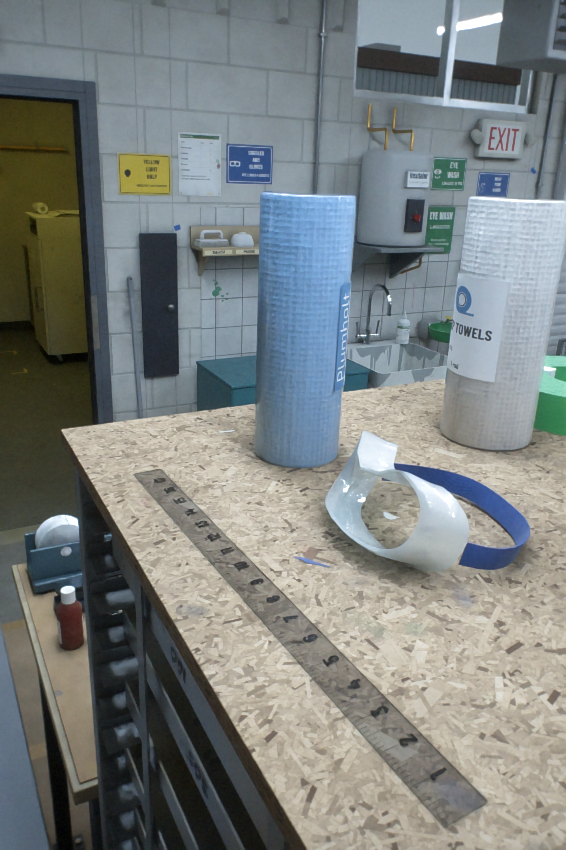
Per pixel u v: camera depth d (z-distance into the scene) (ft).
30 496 12.794
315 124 11.328
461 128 12.675
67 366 20.884
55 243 19.801
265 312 2.305
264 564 1.841
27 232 21.362
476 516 2.143
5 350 22.349
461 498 2.258
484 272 2.463
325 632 1.580
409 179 11.036
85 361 21.472
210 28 10.089
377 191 11.256
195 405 11.991
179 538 1.952
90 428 2.726
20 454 14.583
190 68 10.141
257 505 2.159
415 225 11.358
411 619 1.638
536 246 2.380
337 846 1.082
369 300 12.735
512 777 1.218
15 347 22.745
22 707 7.882
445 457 2.578
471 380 2.599
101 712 3.097
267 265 2.248
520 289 2.431
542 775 1.225
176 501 2.165
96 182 10.023
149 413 11.637
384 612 1.660
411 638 1.571
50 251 19.809
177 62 10.031
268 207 2.188
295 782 1.192
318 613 1.647
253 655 1.497
